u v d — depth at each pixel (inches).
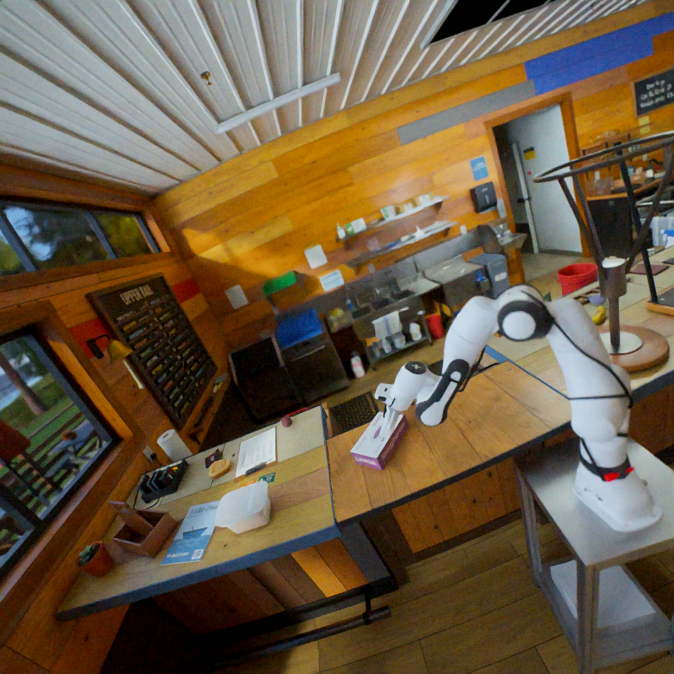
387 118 134.19
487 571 57.16
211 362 129.39
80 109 58.80
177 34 51.94
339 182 141.87
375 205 147.04
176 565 40.32
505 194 150.65
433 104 133.78
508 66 130.62
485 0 78.81
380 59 96.28
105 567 43.37
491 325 29.81
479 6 81.09
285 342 142.91
